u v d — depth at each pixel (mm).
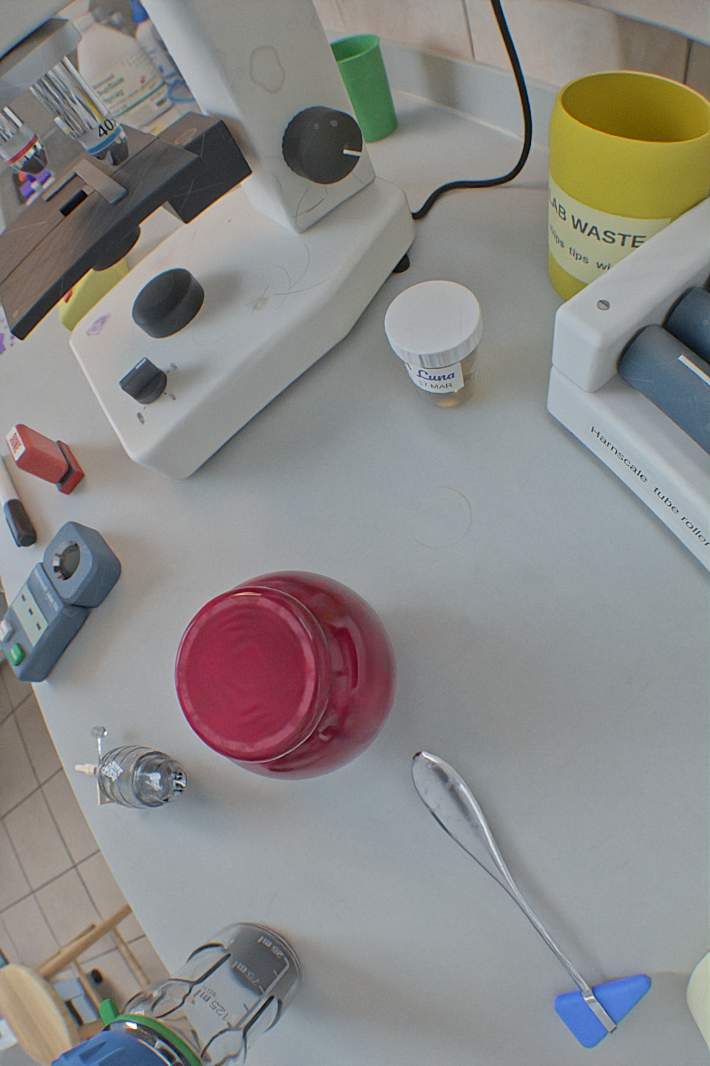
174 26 162
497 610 246
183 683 189
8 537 377
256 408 307
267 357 280
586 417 222
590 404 211
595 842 202
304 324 278
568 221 217
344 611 200
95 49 418
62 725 309
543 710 227
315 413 310
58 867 1270
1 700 1508
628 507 239
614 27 185
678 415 175
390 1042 196
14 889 1300
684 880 182
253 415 311
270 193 264
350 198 290
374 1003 206
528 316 284
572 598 236
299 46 186
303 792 250
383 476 284
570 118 165
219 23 156
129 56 447
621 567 233
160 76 501
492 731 231
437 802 225
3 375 455
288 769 187
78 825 1286
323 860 237
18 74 124
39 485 379
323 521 288
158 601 309
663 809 196
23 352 453
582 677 225
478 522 261
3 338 481
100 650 314
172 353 296
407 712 246
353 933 221
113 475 351
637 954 177
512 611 244
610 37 194
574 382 209
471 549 258
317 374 318
